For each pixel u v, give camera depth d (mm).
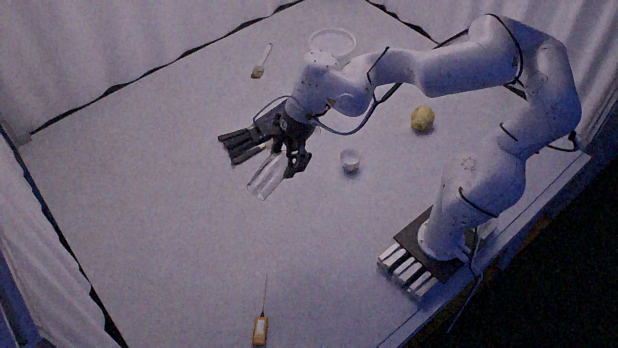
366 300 1208
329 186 1432
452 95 1670
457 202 954
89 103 1751
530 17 1482
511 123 895
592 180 2538
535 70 798
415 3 1860
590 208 2424
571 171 1458
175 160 1503
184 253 1299
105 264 1279
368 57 935
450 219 989
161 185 1443
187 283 1244
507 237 1316
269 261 1281
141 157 1513
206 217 1370
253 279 1249
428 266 1213
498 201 904
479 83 790
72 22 1453
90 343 771
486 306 2111
